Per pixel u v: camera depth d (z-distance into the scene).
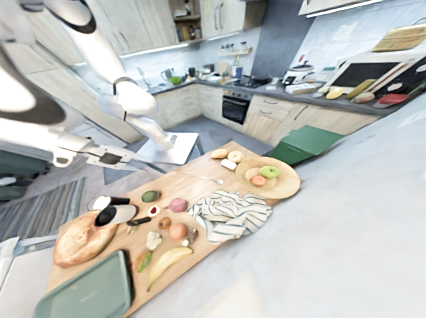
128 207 0.378
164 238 0.344
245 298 0.125
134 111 0.390
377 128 0.493
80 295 0.280
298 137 0.719
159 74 1.844
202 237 0.333
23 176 1.783
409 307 0.063
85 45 0.270
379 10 0.662
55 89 1.138
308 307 0.088
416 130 0.256
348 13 0.736
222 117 1.945
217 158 0.549
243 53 1.326
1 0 0.162
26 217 1.359
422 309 0.060
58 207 1.396
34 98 0.167
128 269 0.305
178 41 1.473
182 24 1.513
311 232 0.159
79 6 0.239
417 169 0.150
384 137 0.337
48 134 0.232
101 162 0.297
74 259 0.301
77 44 0.270
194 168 0.525
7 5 0.167
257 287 0.130
